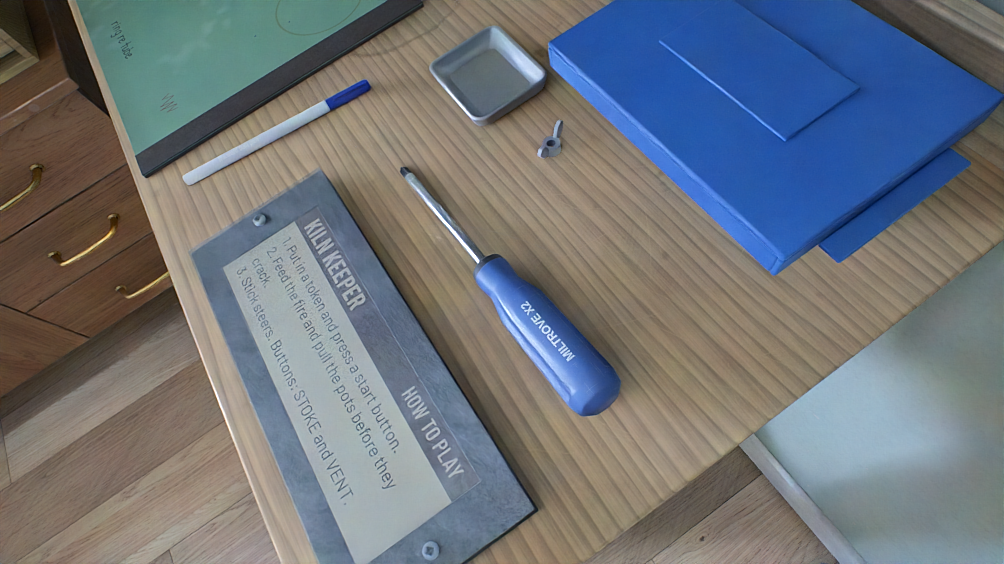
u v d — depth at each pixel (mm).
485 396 295
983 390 444
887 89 251
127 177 996
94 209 1005
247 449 307
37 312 1096
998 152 290
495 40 396
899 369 523
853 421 658
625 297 304
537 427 283
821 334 277
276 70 428
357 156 382
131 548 1213
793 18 278
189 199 394
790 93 257
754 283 294
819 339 276
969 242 283
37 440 1372
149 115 434
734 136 255
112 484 1285
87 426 1363
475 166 360
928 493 606
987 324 401
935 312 440
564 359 265
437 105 388
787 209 235
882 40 263
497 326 310
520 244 330
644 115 269
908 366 509
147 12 494
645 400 279
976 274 385
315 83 420
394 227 351
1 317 1059
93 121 893
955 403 482
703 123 261
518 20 409
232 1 478
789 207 235
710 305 294
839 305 281
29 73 839
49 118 853
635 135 276
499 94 377
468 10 424
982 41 265
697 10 291
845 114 249
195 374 1369
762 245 235
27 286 1042
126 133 436
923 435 551
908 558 747
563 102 369
